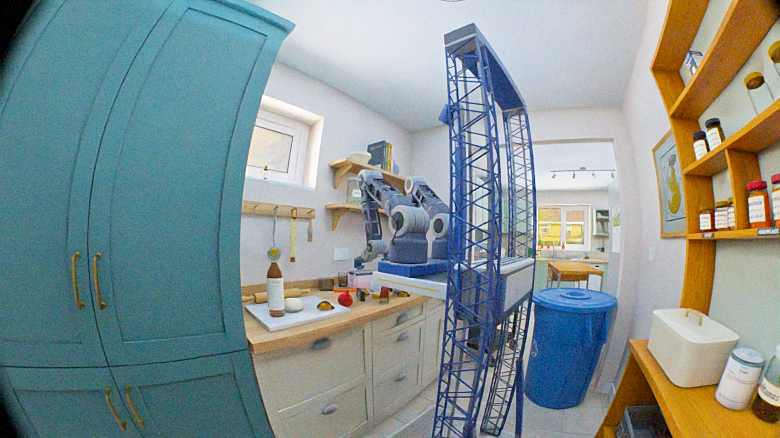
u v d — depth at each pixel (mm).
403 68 1310
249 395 555
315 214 1474
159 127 350
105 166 224
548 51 920
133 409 189
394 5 765
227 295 554
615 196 1536
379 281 834
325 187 1531
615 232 1565
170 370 354
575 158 2491
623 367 1026
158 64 281
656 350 362
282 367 691
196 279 481
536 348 1404
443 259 1012
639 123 916
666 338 323
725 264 247
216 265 537
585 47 770
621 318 1179
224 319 537
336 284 1597
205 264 507
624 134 1177
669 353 285
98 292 198
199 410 394
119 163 264
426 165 2258
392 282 790
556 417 1059
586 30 646
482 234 4369
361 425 987
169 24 245
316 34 930
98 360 160
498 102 912
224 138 532
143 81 258
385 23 896
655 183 848
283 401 667
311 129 1561
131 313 294
